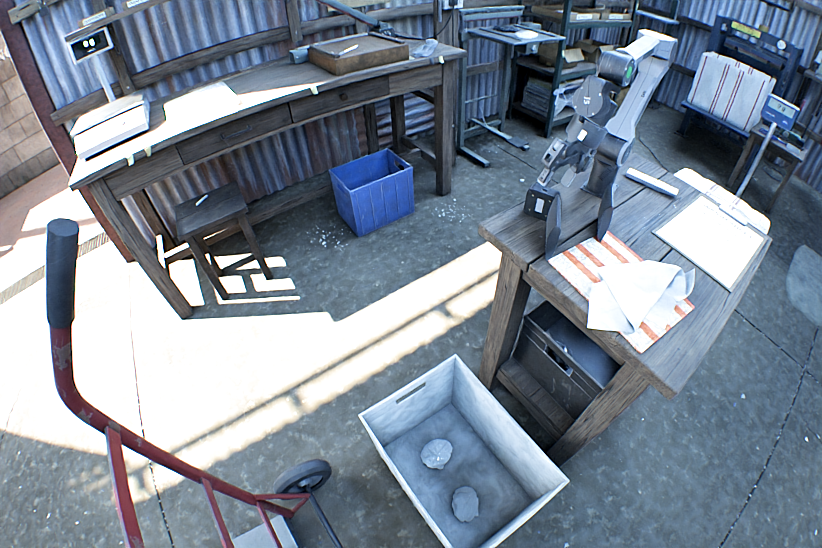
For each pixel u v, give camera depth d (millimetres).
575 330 1247
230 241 1941
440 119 1836
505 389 1333
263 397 1307
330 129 2256
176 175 1805
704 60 2128
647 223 801
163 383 1320
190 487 1038
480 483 1090
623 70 565
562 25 2100
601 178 843
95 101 1262
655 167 986
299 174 2303
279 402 1295
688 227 785
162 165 1139
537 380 1111
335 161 2429
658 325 595
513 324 1012
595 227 791
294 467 955
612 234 774
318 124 2182
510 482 1087
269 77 1420
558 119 2663
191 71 1537
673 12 2658
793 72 2045
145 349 1433
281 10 1625
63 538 790
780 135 1936
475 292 1666
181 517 958
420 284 1705
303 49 1510
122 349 1424
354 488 1084
